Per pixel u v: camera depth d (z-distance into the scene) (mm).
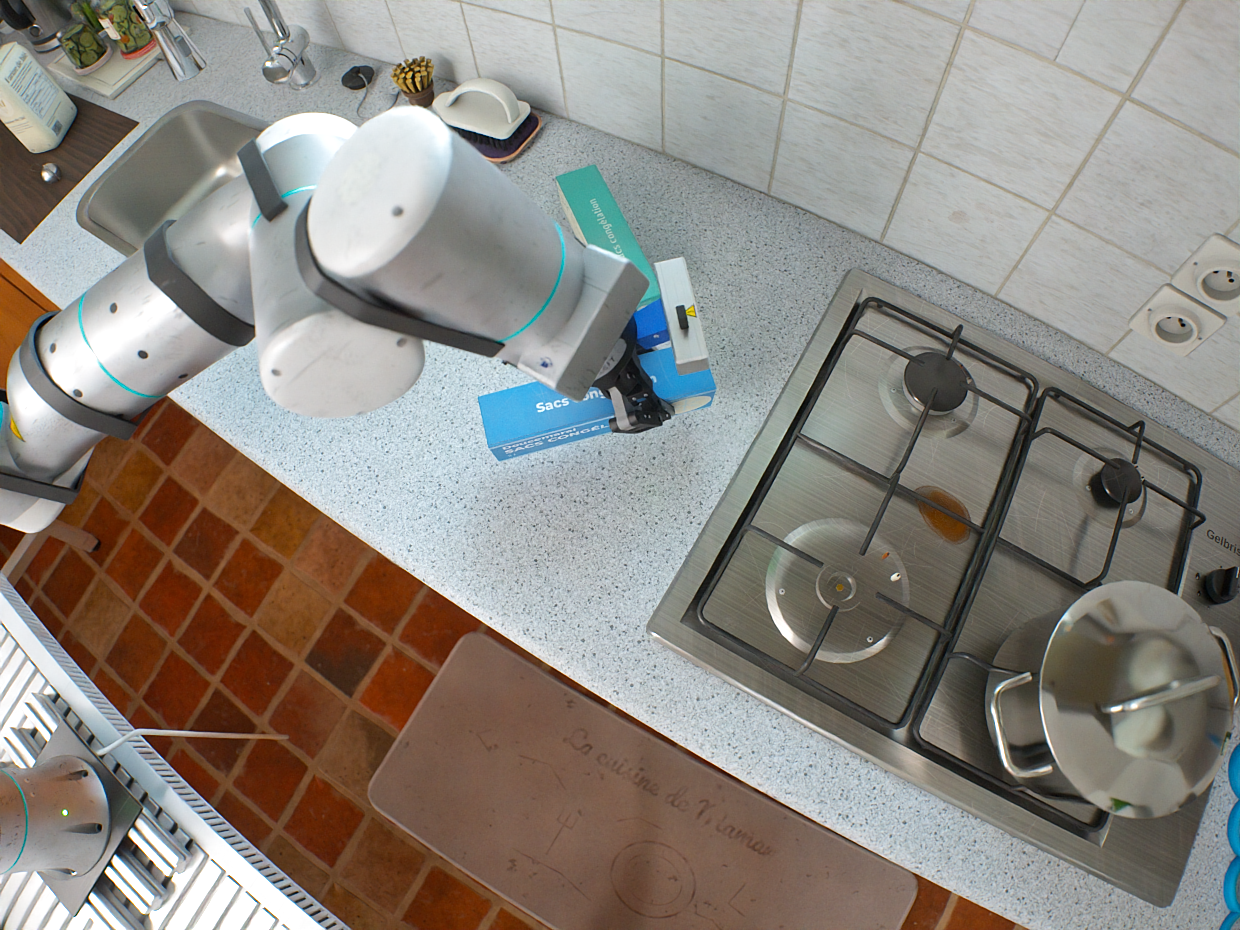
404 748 1414
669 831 1323
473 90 813
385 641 1519
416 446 712
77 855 639
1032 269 681
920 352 716
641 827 1329
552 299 402
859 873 1260
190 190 1092
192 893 680
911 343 727
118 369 429
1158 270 580
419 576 661
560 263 400
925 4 508
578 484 685
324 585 1577
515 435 607
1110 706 409
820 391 698
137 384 445
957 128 596
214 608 1564
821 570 628
